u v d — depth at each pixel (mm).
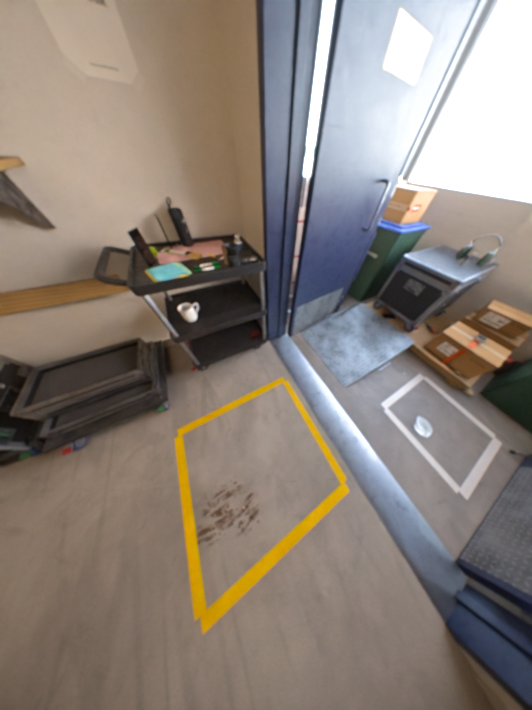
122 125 629
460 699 579
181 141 724
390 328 1662
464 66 1259
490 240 1407
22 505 808
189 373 1328
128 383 973
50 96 532
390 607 690
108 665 578
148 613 646
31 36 466
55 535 755
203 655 600
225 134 772
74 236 766
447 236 1626
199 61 614
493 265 1354
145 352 1088
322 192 769
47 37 476
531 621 555
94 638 607
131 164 702
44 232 716
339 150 685
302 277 1111
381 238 1580
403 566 762
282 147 625
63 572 694
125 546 748
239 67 576
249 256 923
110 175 696
